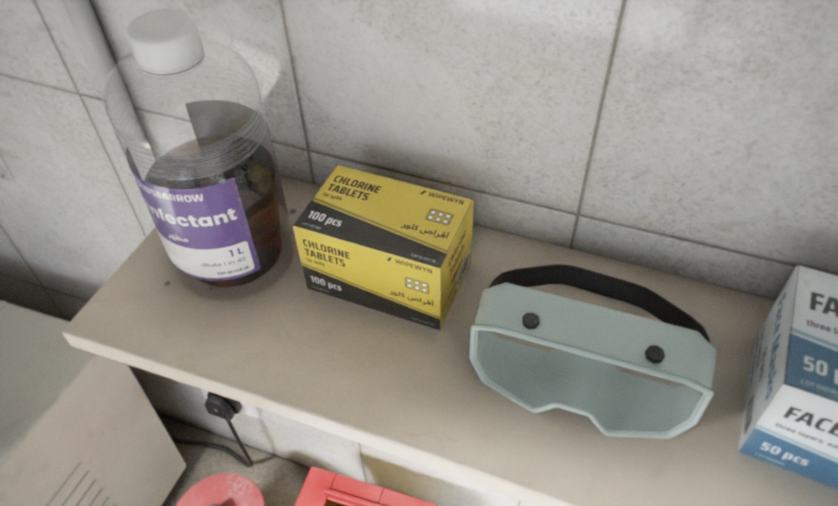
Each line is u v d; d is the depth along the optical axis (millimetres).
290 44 553
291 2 525
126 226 843
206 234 508
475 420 491
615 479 462
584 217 570
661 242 560
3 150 818
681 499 453
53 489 870
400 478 1087
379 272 519
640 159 511
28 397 835
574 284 569
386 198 538
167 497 1161
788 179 482
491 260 592
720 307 555
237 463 1196
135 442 1006
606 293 562
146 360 533
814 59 421
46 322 907
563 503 453
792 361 422
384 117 572
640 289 547
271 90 597
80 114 718
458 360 524
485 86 515
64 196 844
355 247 509
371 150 604
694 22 429
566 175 546
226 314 559
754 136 468
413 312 540
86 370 868
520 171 560
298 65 566
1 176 849
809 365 420
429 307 527
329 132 607
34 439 817
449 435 484
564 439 481
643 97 476
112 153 746
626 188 534
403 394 506
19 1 632
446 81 524
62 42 650
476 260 592
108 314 561
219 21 564
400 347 534
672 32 438
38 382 848
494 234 613
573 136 518
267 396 508
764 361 475
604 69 471
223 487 991
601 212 560
